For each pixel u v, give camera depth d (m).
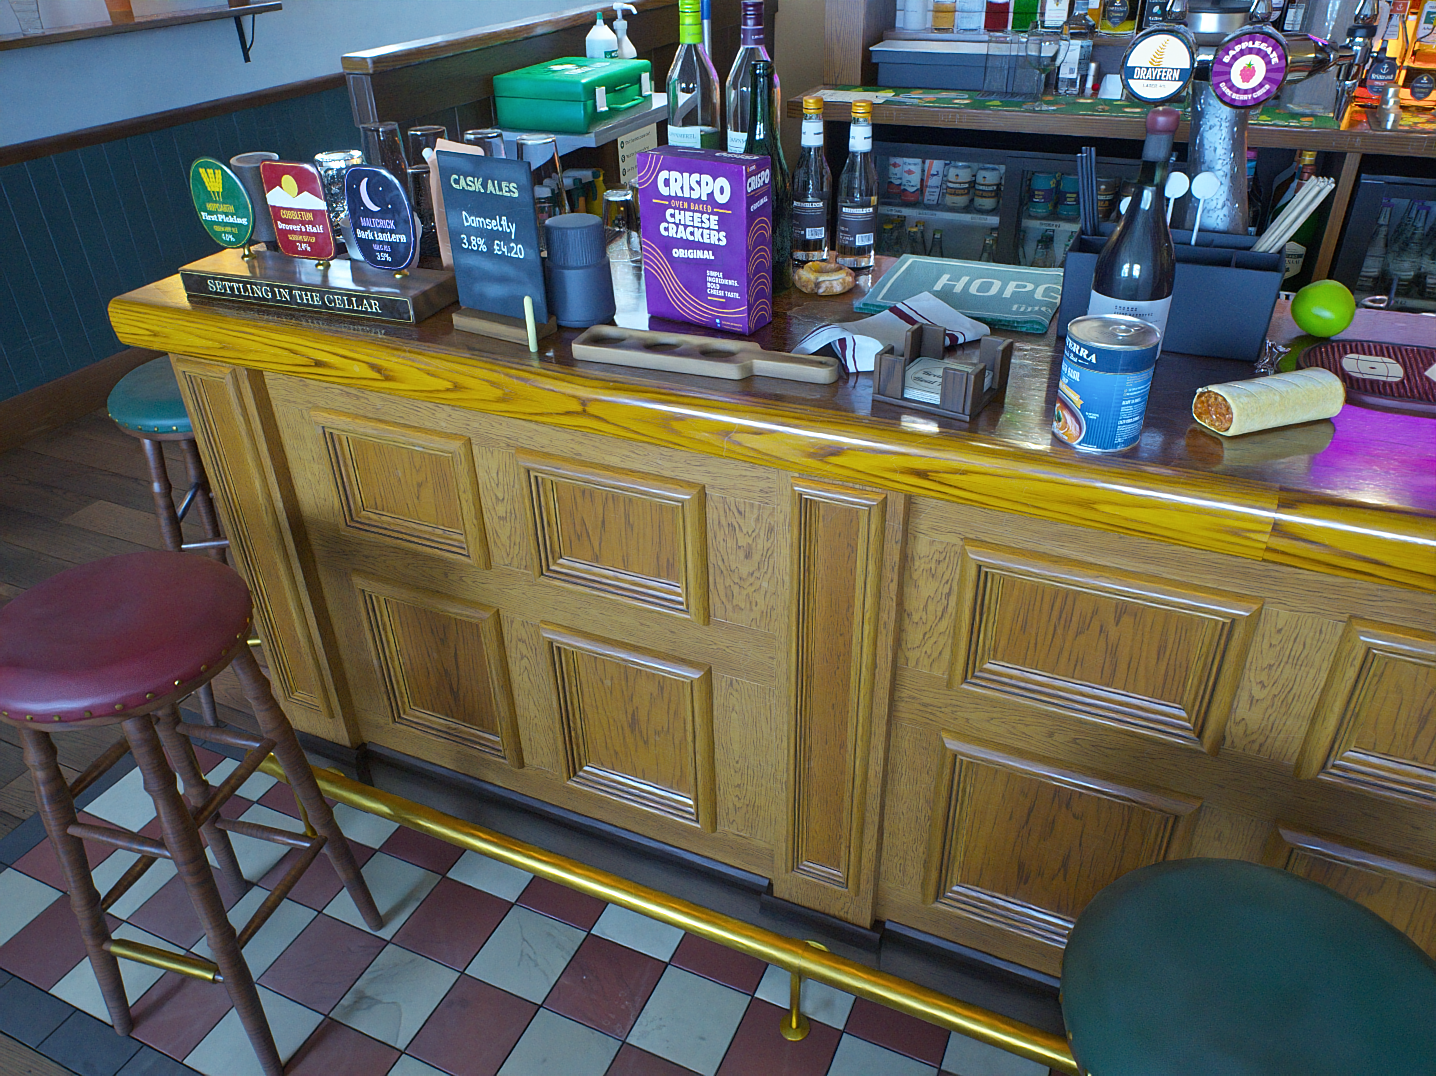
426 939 1.813
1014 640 1.308
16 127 3.288
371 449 1.626
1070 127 2.611
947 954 1.613
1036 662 1.311
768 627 1.452
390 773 2.012
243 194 1.479
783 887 1.670
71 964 1.788
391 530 1.669
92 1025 1.691
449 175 1.319
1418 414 1.124
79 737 2.269
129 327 1.541
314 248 1.476
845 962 1.531
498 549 1.602
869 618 1.317
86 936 1.552
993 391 1.180
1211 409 1.088
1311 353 1.254
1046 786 1.401
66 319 3.559
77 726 1.252
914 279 1.505
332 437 1.619
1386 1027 0.824
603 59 2.307
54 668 1.251
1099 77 2.945
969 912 1.543
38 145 3.340
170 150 3.783
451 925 1.837
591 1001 1.706
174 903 1.891
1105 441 1.062
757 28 1.470
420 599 1.711
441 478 1.593
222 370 1.604
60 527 3.025
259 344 1.444
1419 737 1.152
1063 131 2.622
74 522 3.047
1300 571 1.104
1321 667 1.147
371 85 1.870
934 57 2.914
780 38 3.431
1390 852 1.217
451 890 1.901
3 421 3.418
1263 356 1.266
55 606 1.355
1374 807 1.204
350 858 1.723
